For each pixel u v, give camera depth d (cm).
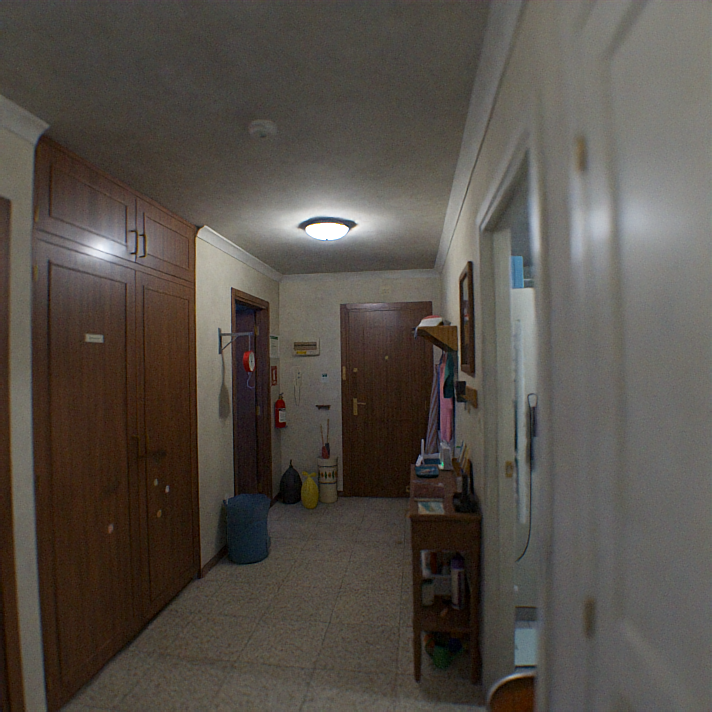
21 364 167.8
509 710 171.9
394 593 285.6
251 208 280.6
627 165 63.3
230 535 334.6
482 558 196.2
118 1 113.0
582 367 80.6
